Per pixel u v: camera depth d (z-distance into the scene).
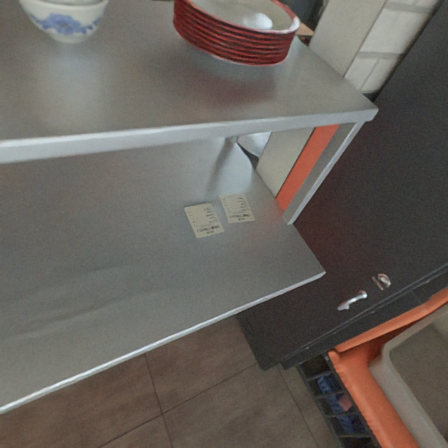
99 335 0.495
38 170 0.673
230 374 1.410
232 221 0.713
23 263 0.538
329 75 0.523
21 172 0.659
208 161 0.829
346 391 1.120
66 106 0.307
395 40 0.518
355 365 1.114
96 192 0.673
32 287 0.517
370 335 0.990
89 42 0.398
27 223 0.588
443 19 0.474
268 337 1.249
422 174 0.556
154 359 1.374
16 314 0.485
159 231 0.648
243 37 0.402
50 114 0.294
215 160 0.838
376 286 0.705
